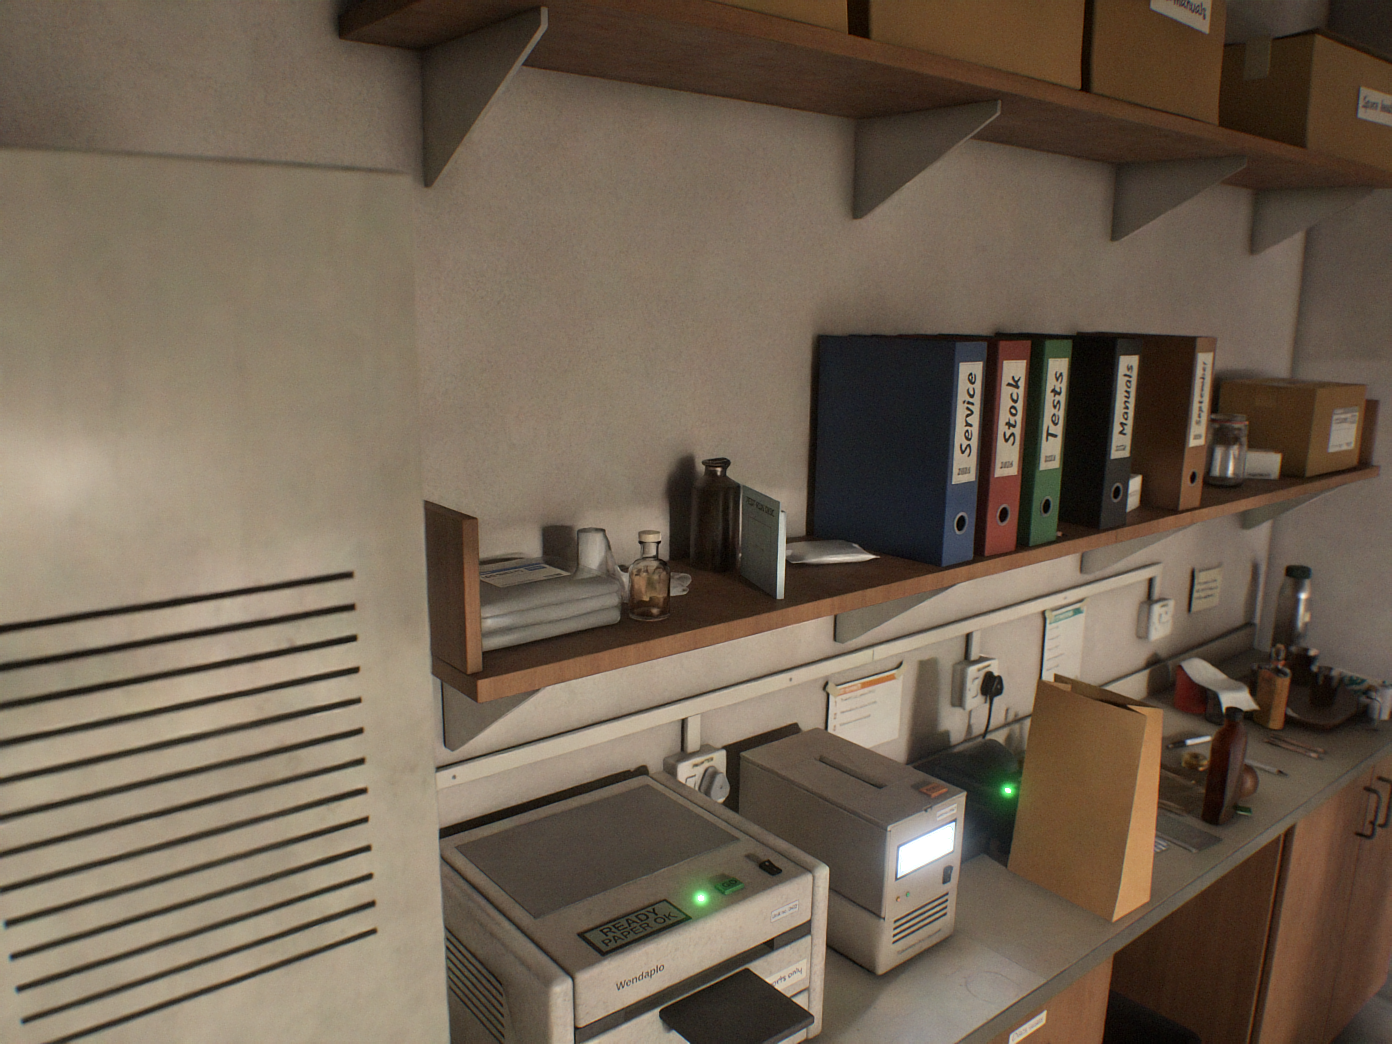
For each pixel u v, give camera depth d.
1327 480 2.379
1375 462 2.684
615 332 1.446
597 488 1.473
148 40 1.035
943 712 2.079
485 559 1.382
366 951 0.694
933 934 1.551
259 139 1.118
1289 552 2.881
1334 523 2.781
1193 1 1.659
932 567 1.545
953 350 1.481
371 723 0.669
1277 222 2.485
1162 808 2.004
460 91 1.144
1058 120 1.609
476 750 1.424
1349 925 2.444
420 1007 0.728
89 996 0.593
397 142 1.212
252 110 1.108
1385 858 2.533
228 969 0.636
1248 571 2.866
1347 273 2.677
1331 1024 2.509
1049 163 1.988
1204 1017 2.263
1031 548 1.669
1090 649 2.395
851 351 1.617
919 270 1.810
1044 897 1.702
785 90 1.420
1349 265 2.671
